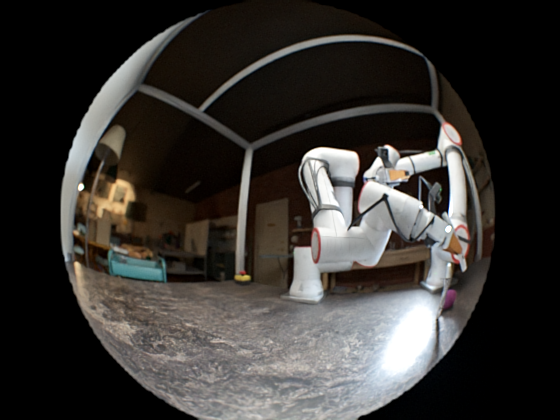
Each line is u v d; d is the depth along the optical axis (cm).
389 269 183.8
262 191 389.8
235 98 160.4
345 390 5.3
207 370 10.0
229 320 31.8
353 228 29.7
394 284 170.1
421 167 37.0
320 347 19.5
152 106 116.9
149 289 35.4
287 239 314.4
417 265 146.3
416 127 140.1
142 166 282.1
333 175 55.1
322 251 27.1
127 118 103.8
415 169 39.4
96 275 13.9
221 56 79.7
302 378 10.6
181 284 56.8
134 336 7.7
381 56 43.7
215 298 48.6
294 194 329.2
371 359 10.7
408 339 10.2
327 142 260.1
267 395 6.6
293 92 153.2
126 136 146.5
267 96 161.7
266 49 79.1
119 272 37.4
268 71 116.7
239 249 94.2
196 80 108.8
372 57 54.8
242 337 23.8
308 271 55.6
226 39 51.4
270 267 327.6
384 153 32.3
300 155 312.3
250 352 18.3
